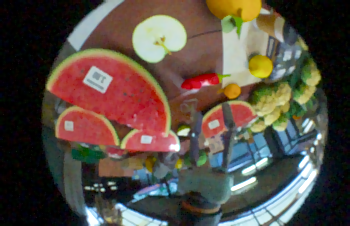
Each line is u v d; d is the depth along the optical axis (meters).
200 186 0.055
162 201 1.857
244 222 0.479
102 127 0.165
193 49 0.134
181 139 0.506
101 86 0.075
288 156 0.897
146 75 0.138
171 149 0.408
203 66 0.178
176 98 0.258
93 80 0.062
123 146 0.228
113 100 0.100
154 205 1.567
